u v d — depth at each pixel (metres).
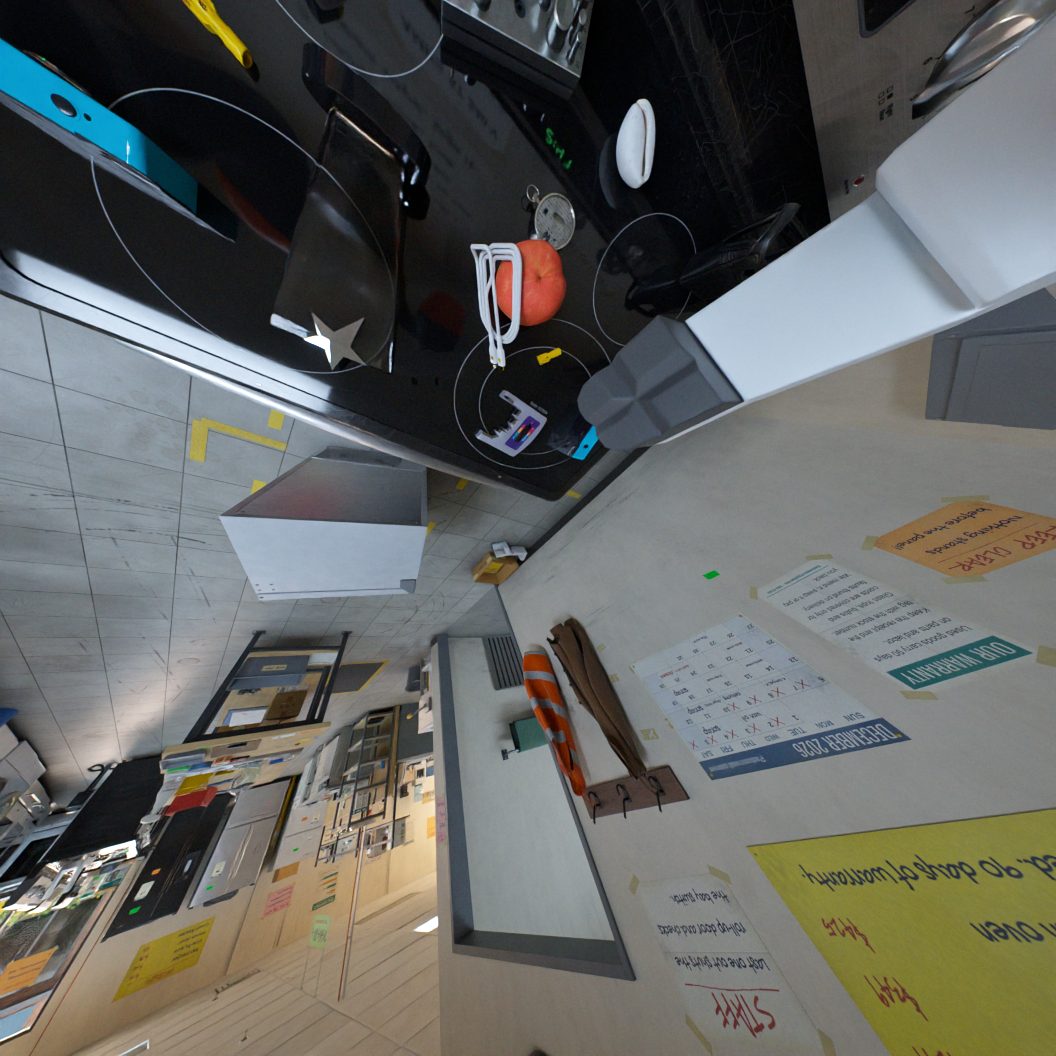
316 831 5.791
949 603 0.685
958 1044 0.496
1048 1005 0.460
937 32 0.175
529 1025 0.990
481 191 0.261
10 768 2.345
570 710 1.377
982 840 0.548
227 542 1.498
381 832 3.639
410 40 0.201
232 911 4.961
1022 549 0.640
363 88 0.182
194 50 0.185
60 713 2.240
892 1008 0.549
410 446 0.424
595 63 0.228
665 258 0.336
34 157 0.197
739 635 0.978
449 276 0.298
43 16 0.167
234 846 5.173
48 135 0.192
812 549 0.922
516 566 2.197
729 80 0.242
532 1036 0.971
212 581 1.665
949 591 0.691
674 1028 0.744
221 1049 2.585
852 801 0.677
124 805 2.994
